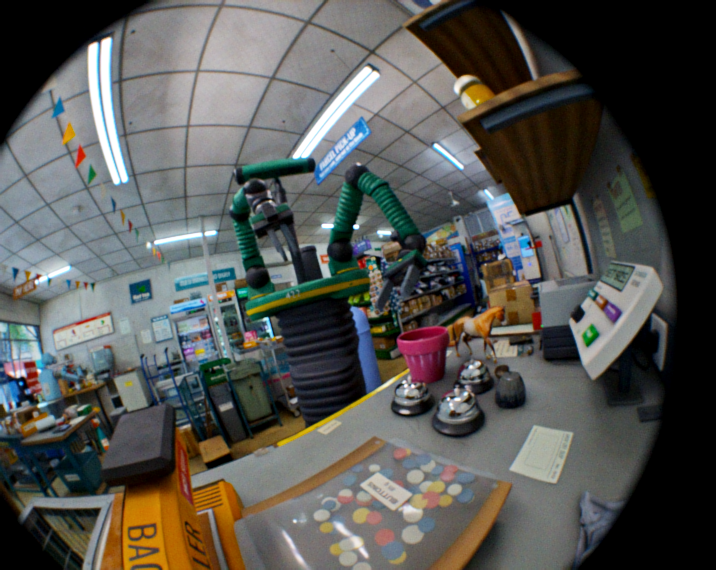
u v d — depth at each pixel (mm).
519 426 208
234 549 110
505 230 1899
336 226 748
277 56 724
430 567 62
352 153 2283
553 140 129
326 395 798
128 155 1095
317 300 840
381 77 1021
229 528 138
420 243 536
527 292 534
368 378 2339
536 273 1605
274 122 1501
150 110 781
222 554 99
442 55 161
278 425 2091
